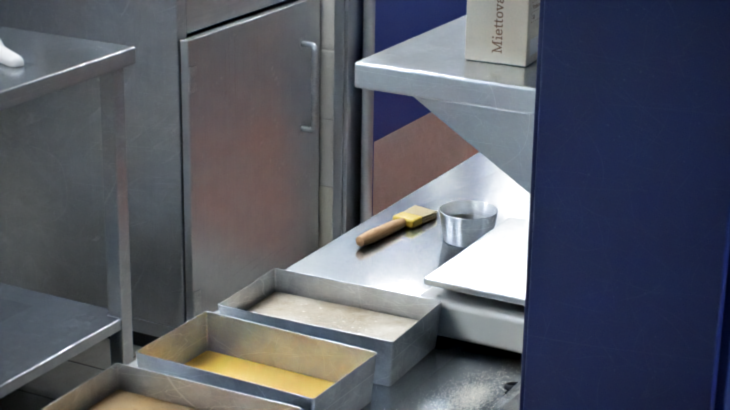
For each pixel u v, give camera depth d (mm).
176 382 1898
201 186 4117
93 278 4312
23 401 4009
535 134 1302
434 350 2141
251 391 1892
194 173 4078
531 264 1325
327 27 4525
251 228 4373
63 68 3499
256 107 4289
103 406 1889
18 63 3500
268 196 4424
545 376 1349
